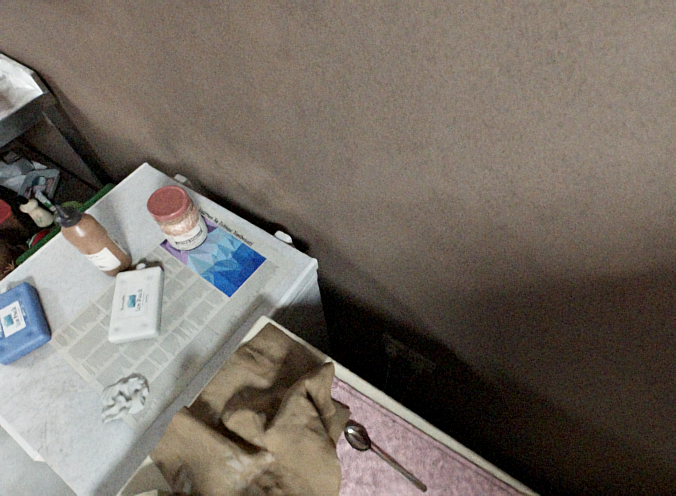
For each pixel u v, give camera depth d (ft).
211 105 2.522
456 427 4.840
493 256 2.047
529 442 3.784
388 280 2.937
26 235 5.671
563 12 1.098
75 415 2.342
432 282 2.595
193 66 2.313
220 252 2.899
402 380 4.672
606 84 1.169
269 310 2.650
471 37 1.289
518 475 4.552
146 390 2.364
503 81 1.337
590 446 3.080
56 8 2.735
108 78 3.100
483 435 4.460
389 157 1.938
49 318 2.673
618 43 1.079
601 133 1.282
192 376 2.436
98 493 2.130
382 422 2.012
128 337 2.492
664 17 0.987
